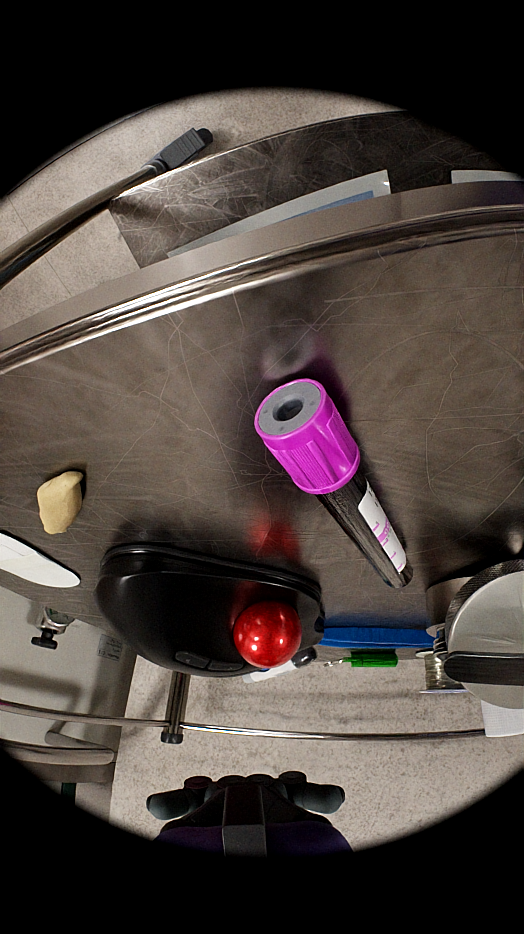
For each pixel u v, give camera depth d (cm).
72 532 13.4
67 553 15.3
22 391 7.4
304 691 42.9
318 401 6.1
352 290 5.4
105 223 71.7
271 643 14.5
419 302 5.5
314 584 16.3
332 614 21.0
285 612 15.4
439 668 29.5
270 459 9.0
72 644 53.5
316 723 40.2
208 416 7.9
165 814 14.2
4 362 7.2
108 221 71.4
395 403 7.3
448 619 12.8
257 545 13.4
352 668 43.1
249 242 6.1
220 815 13.7
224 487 10.2
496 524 11.2
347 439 6.9
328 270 5.2
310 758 37.9
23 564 16.3
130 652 66.8
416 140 30.7
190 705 45.5
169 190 36.5
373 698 40.2
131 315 6.0
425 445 8.3
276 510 11.1
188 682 41.3
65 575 17.5
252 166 34.4
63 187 64.2
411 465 8.9
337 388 7.0
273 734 35.0
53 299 86.9
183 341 6.3
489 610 11.6
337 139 31.7
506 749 32.1
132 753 43.1
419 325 5.8
